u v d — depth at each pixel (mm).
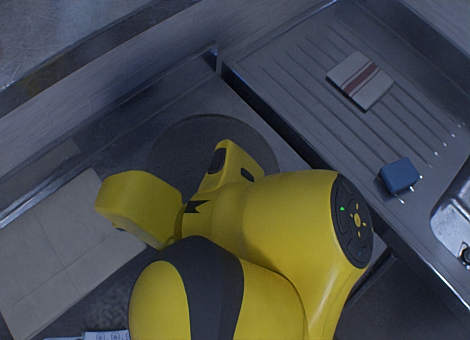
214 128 1084
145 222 429
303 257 325
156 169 1014
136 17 498
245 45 1264
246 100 1223
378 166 1093
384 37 1373
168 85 1076
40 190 951
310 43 1309
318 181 331
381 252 967
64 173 981
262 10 1209
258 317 281
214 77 1191
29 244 881
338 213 312
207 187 428
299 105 1171
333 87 1221
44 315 806
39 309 811
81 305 835
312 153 1104
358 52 1295
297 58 1267
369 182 1064
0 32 456
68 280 851
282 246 334
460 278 948
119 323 826
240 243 369
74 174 989
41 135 877
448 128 1194
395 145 1136
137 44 928
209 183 433
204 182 443
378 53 1321
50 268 860
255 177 471
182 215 473
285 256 336
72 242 896
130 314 288
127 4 497
